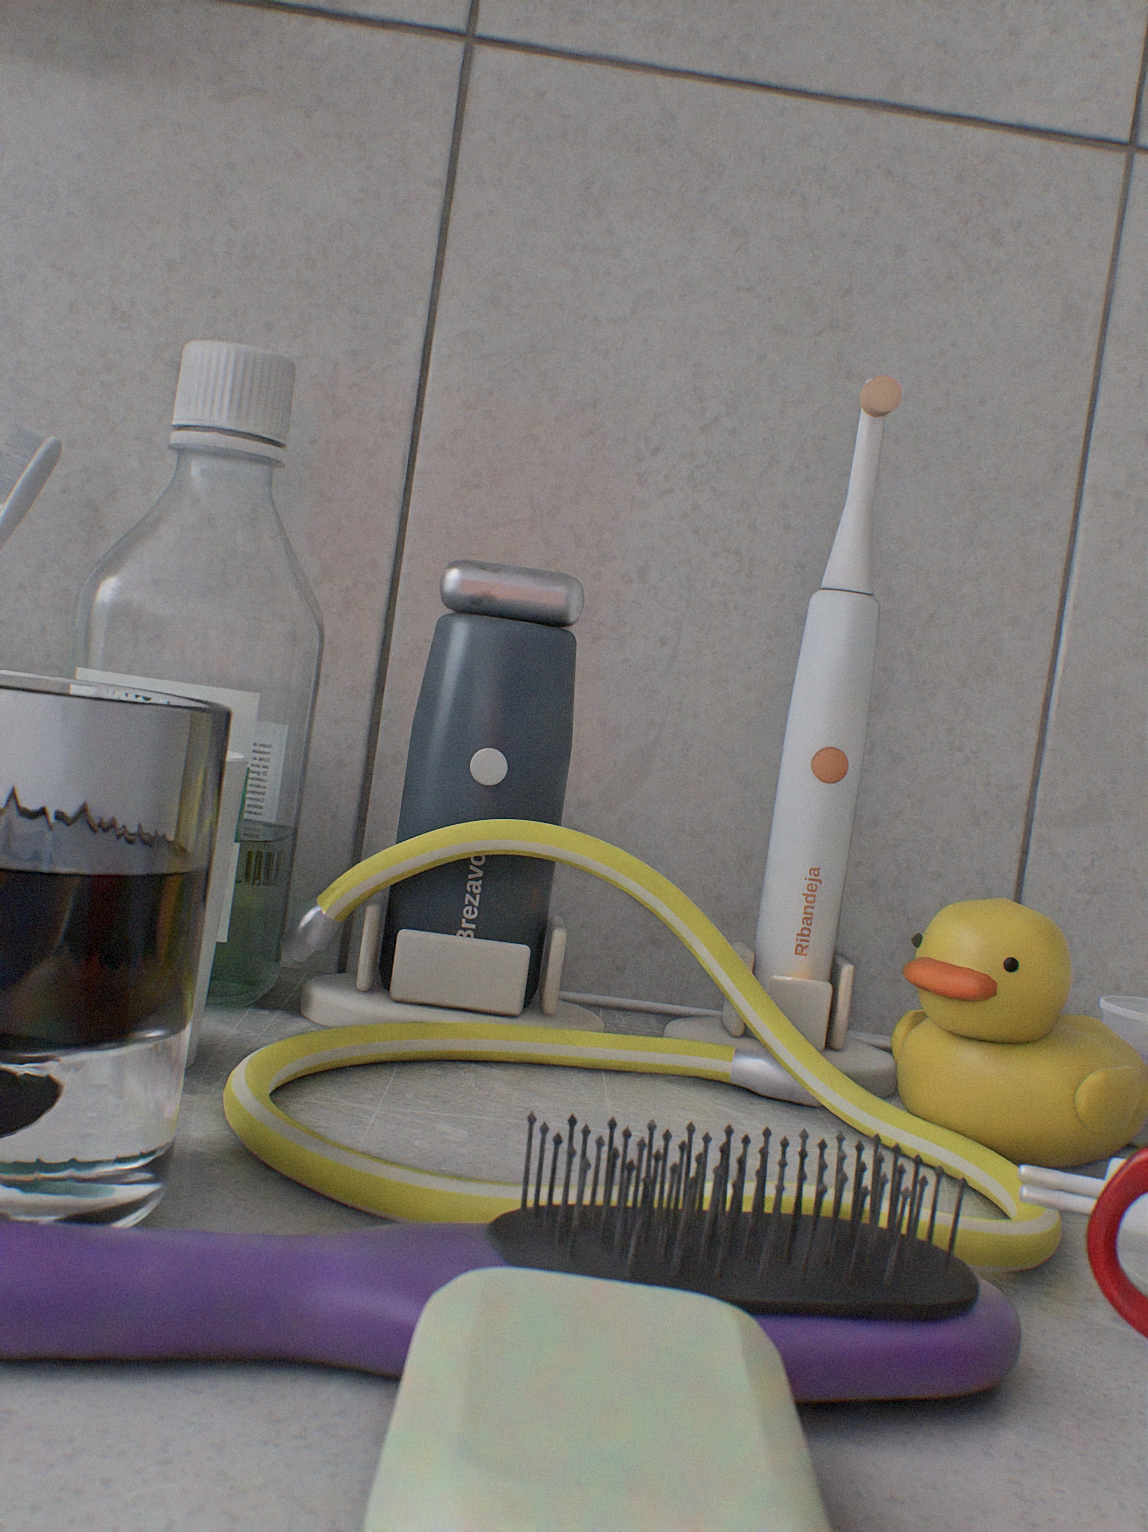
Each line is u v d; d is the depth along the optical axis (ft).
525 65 2.042
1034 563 2.103
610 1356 0.743
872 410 1.793
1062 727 2.114
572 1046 1.706
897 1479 0.873
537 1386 0.700
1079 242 2.089
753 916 2.101
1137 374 2.101
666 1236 0.987
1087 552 2.106
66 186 2.016
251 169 2.027
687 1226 0.973
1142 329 2.099
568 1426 0.666
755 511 2.080
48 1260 0.858
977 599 2.101
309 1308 0.890
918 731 2.104
